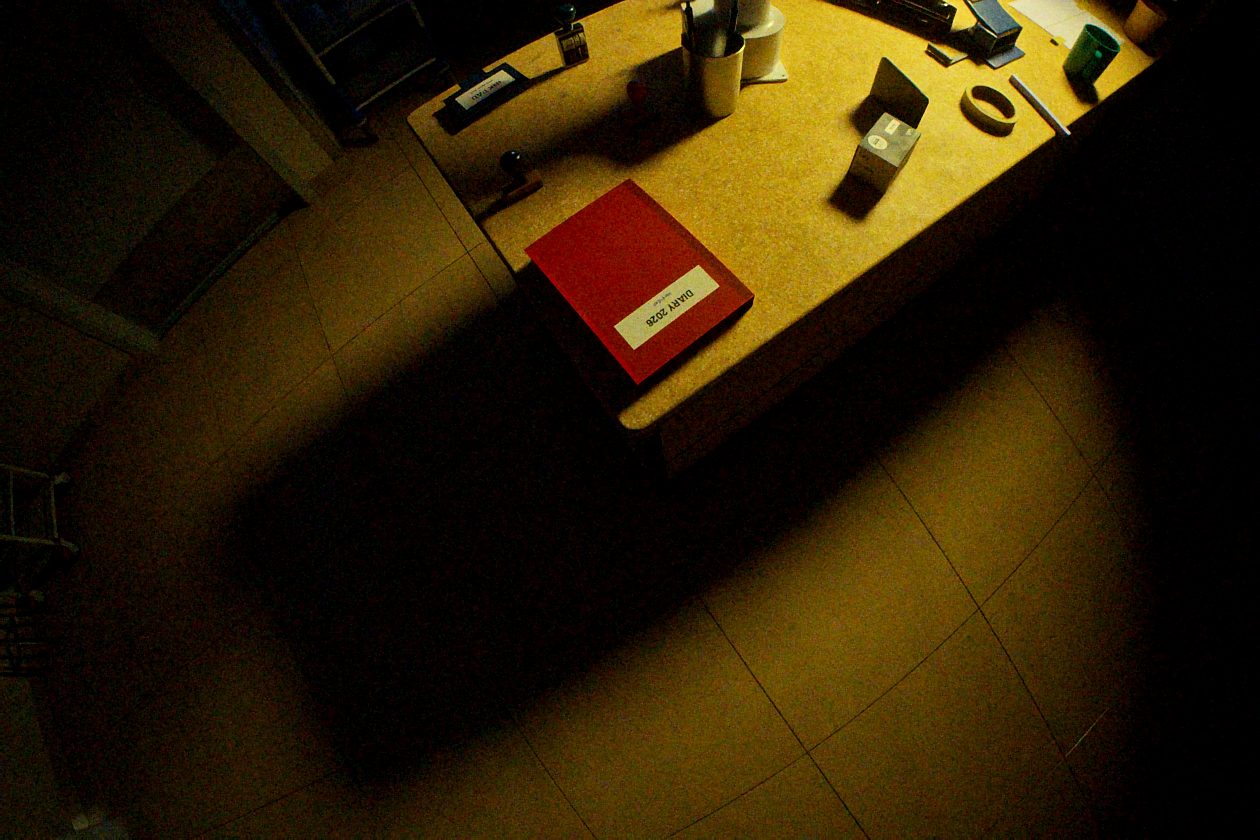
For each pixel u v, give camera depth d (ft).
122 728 4.111
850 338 3.318
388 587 4.135
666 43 2.025
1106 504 3.331
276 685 4.024
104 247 4.068
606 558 3.949
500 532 4.126
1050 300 3.908
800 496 3.852
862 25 1.932
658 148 1.830
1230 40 4.591
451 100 2.050
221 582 4.408
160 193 4.193
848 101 1.789
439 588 4.071
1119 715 2.779
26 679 4.164
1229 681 2.470
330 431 4.642
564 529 4.058
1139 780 2.511
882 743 3.217
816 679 3.456
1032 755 2.900
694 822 3.273
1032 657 3.149
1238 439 3.082
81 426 5.192
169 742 3.987
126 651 4.386
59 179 3.047
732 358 1.557
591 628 3.818
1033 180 2.839
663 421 1.613
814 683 3.450
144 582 4.588
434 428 4.466
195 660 4.215
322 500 4.457
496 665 3.835
